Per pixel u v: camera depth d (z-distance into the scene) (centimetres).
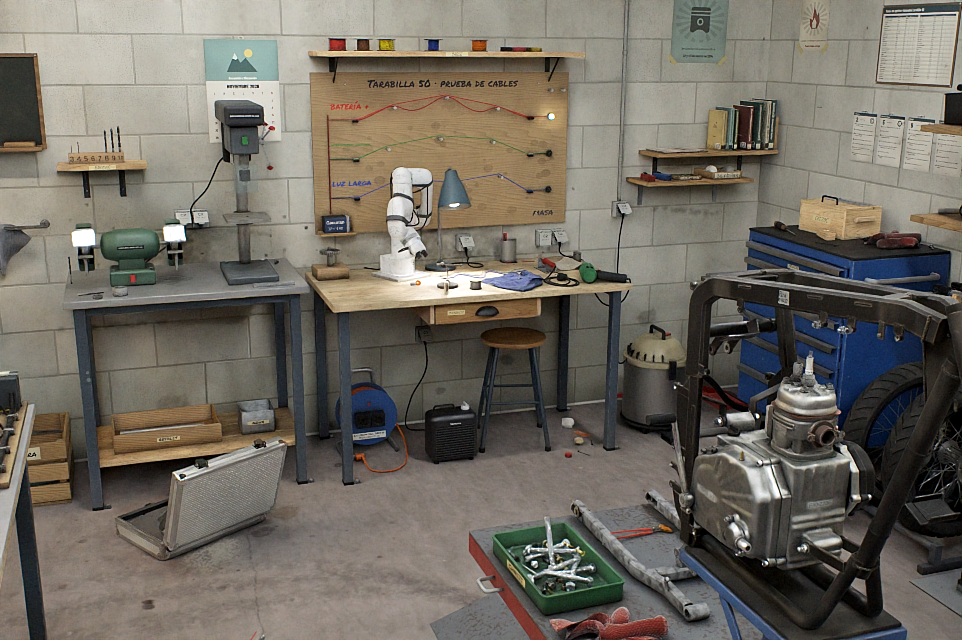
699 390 190.3
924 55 413.0
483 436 461.5
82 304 377.9
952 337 140.7
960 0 393.9
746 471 174.9
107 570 357.4
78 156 409.1
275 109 439.0
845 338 398.4
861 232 428.7
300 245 457.8
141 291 393.7
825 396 173.1
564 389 512.2
